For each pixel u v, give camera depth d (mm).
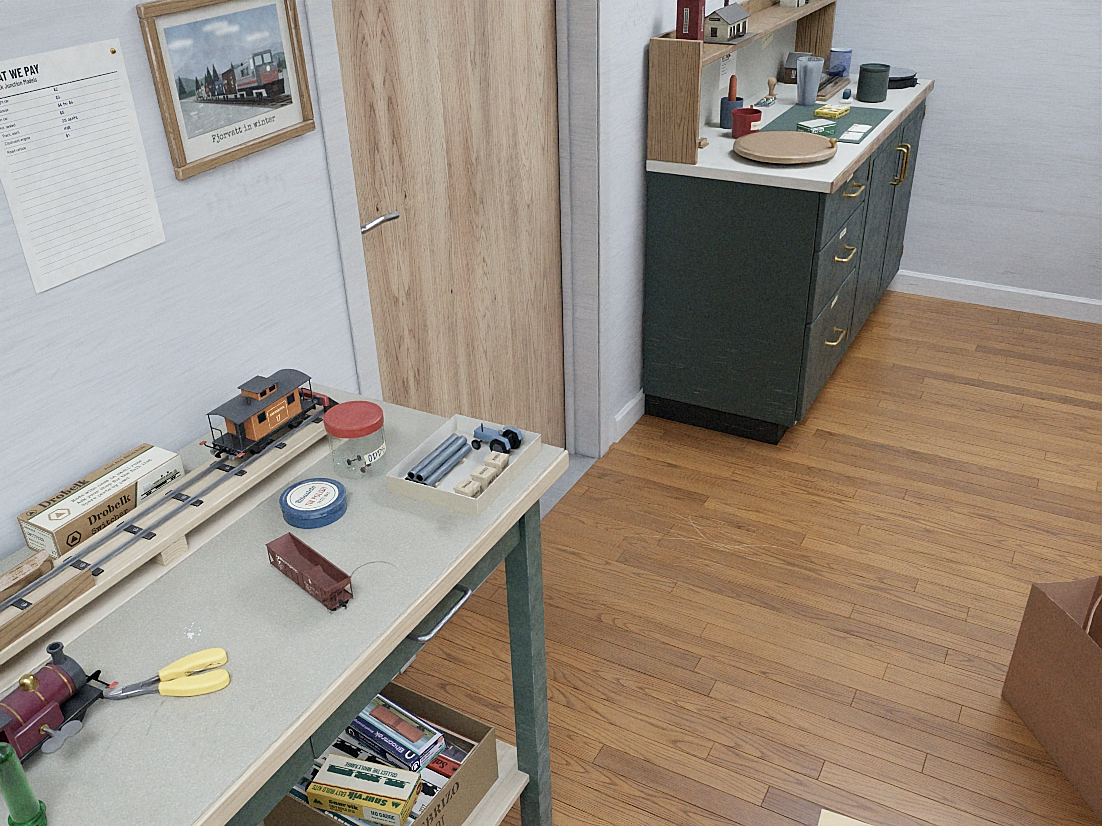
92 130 1301
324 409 1521
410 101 2049
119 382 1431
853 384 3463
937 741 2094
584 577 2593
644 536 2739
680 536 2735
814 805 1964
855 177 2942
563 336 2923
